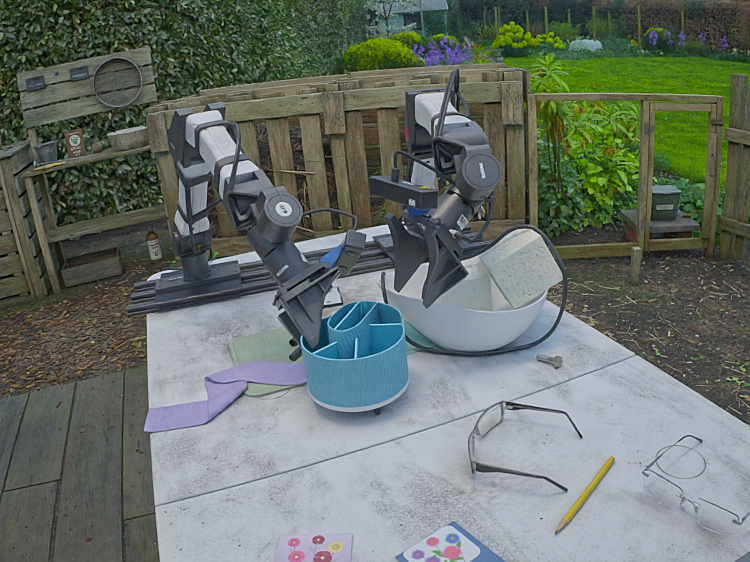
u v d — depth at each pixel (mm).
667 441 694
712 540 531
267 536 621
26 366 2625
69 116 3515
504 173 3033
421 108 1037
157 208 3859
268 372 951
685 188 3951
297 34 8602
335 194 3175
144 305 1229
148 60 3589
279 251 873
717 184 2940
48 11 4071
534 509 622
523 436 747
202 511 663
